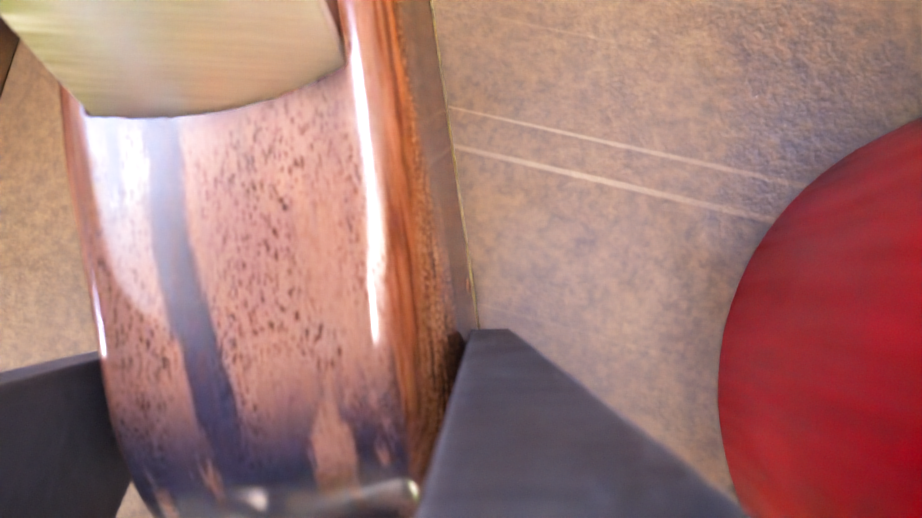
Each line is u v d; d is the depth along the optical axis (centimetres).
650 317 12.2
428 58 11.1
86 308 13.8
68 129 8.7
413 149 8.5
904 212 7.0
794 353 8.5
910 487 5.6
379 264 7.9
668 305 12.2
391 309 7.9
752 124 12.3
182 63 8.1
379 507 8.4
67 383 8.5
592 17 12.9
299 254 8.2
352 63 8.2
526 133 12.8
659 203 12.4
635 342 12.2
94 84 8.3
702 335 12.0
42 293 14.0
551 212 12.6
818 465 7.5
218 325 8.3
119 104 8.6
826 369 7.5
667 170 12.4
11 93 14.5
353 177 8.1
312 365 8.0
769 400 9.2
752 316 10.6
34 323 13.9
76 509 8.5
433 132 10.3
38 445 7.9
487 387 5.8
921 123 9.1
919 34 12.0
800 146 12.1
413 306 8.2
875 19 12.2
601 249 12.4
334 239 8.1
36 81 14.5
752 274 11.4
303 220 8.3
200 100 8.6
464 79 13.1
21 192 14.3
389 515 8.5
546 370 6.6
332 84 8.3
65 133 8.8
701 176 12.3
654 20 12.7
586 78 12.8
